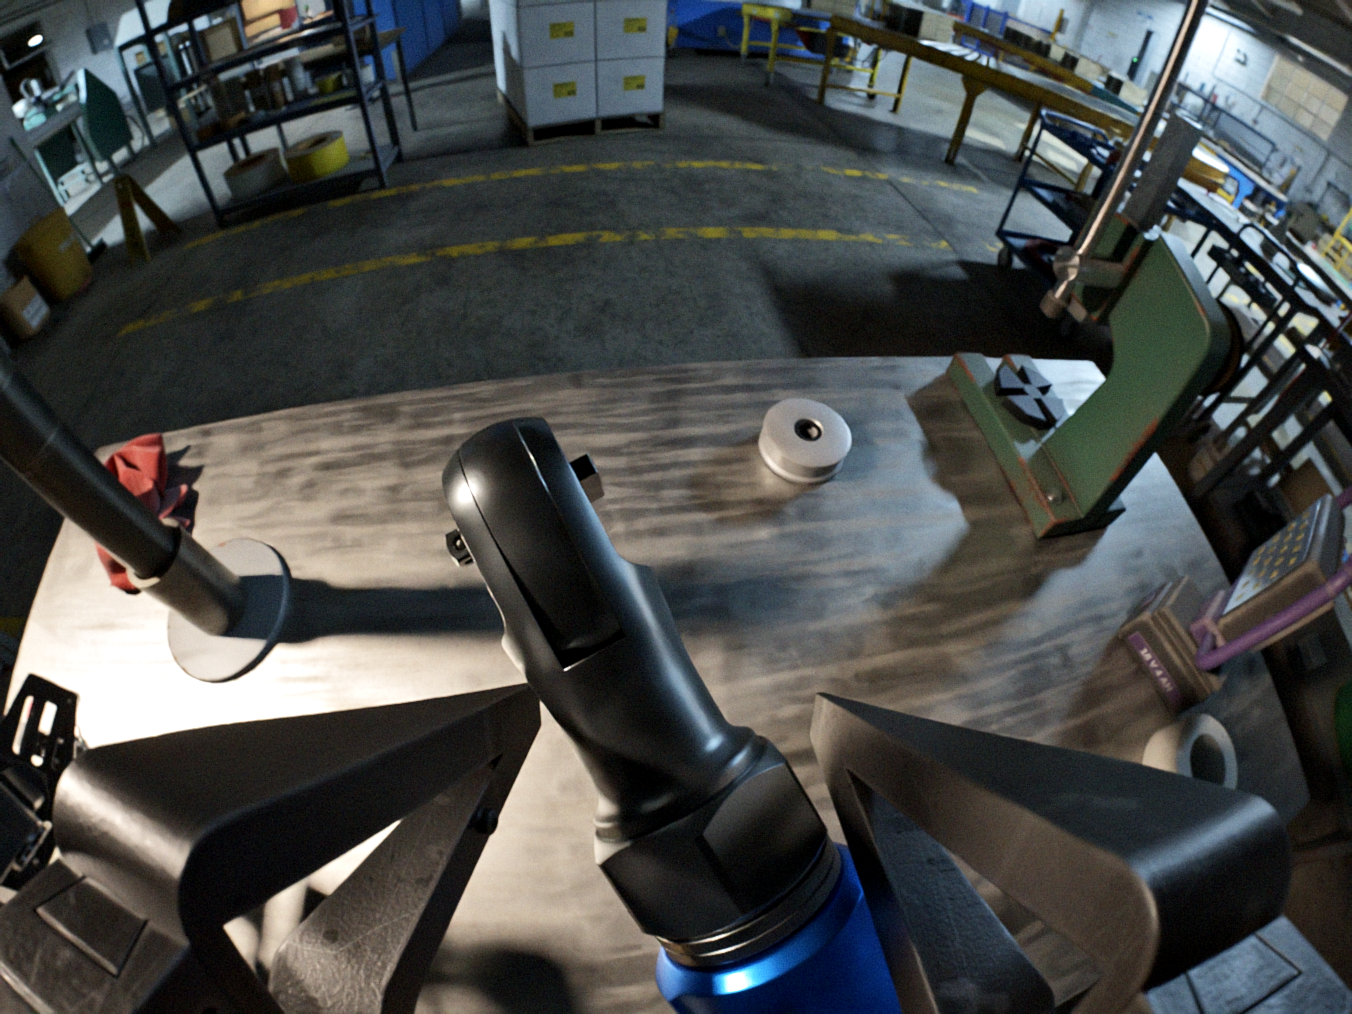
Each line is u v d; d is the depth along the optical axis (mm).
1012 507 517
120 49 3226
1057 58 4960
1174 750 325
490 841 332
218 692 367
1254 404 1596
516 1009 264
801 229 2498
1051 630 437
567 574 82
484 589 444
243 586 412
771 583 460
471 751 71
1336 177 4447
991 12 7145
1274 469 1404
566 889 317
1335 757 813
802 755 378
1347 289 1827
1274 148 4097
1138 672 410
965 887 57
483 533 82
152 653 376
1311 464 1205
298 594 428
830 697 92
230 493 484
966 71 2857
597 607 83
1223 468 1288
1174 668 370
